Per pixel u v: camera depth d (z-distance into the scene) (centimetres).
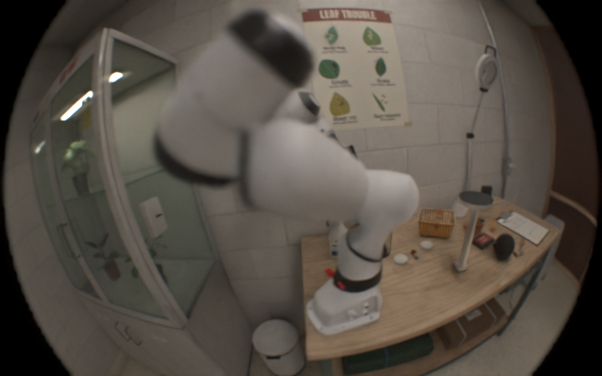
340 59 73.4
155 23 62.4
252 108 16.7
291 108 52.5
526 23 48.7
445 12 63.2
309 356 36.8
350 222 93.8
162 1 58.3
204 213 89.2
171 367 64.4
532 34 51.5
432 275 53.3
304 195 18.0
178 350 56.2
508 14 52.6
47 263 40.7
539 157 86.8
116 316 52.5
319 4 65.7
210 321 69.8
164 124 17.2
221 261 98.6
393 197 33.8
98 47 25.4
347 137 83.0
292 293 105.5
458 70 73.3
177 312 51.5
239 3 64.0
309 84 76.6
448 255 59.6
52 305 30.4
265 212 91.2
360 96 78.0
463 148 84.9
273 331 88.2
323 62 73.8
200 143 17.3
